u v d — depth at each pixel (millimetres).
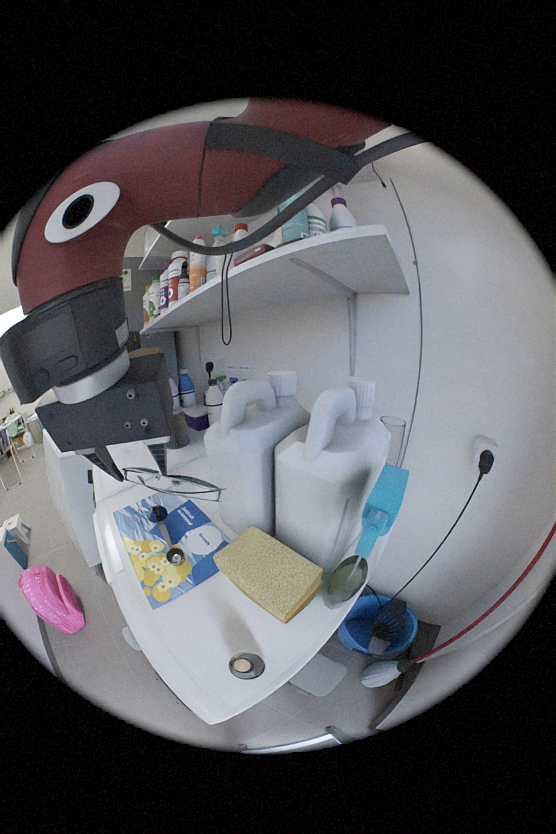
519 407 191
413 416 426
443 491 397
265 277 352
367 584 628
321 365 586
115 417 129
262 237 81
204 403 1096
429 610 422
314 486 215
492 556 241
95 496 440
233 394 275
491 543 256
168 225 452
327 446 218
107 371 107
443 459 388
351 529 234
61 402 100
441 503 405
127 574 246
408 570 509
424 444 423
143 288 856
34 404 2773
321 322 536
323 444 213
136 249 1067
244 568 225
